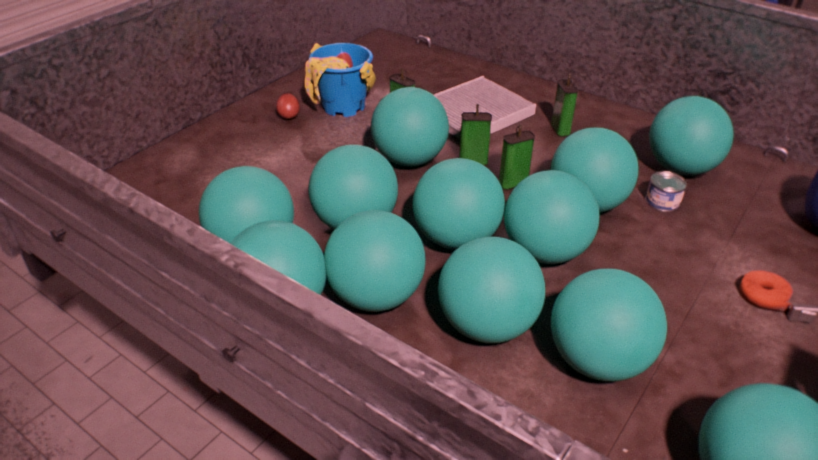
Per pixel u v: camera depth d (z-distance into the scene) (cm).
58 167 99.6
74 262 123.6
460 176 126.0
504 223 131.4
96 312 193.3
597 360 102.4
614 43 176.6
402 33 217.7
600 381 111.5
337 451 97.1
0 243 141.9
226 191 123.0
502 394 109.4
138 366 178.4
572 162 136.6
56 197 113.3
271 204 124.4
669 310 124.1
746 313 123.6
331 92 171.7
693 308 124.6
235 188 123.0
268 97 184.9
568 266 133.2
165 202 148.1
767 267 133.4
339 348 80.9
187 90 168.4
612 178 134.6
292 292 79.0
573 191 123.3
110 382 174.3
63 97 142.2
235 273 82.2
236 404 169.5
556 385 110.9
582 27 179.6
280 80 192.7
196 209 146.3
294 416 98.5
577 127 174.0
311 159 161.6
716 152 147.0
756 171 159.4
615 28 174.3
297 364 88.7
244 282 82.0
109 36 145.4
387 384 78.4
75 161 99.7
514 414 66.2
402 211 146.3
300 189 152.2
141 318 118.7
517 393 109.6
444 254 135.6
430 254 135.6
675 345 117.6
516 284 106.9
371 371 79.1
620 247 137.7
